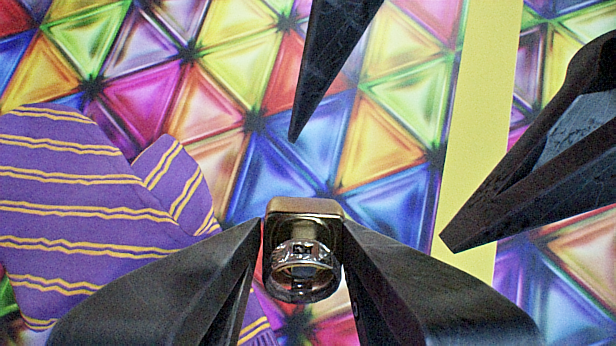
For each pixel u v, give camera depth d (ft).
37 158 0.778
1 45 0.872
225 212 0.738
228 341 0.358
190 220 0.716
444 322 0.237
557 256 0.691
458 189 0.734
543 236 0.703
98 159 0.765
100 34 0.871
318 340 0.664
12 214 0.744
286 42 0.847
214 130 0.790
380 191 0.739
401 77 0.811
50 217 0.726
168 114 0.805
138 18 0.881
